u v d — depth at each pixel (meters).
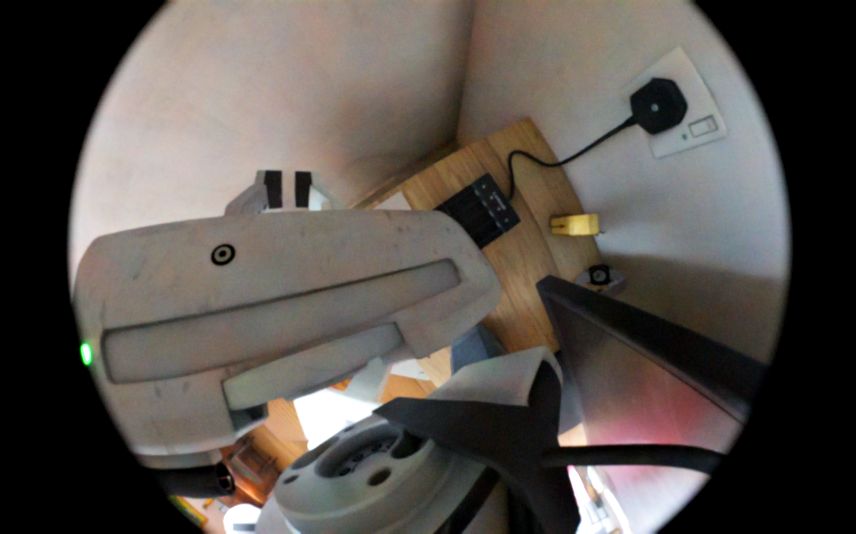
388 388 0.884
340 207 0.085
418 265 0.079
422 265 0.081
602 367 0.114
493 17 0.147
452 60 0.261
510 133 0.255
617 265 0.230
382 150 0.470
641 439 0.054
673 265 0.121
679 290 0.116
